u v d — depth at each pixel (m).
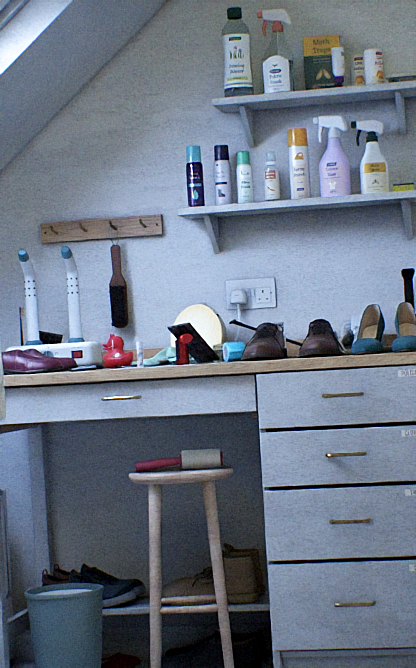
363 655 4.270
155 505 4.370
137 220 4.878
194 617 4.867
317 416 4.252
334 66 4.651
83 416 4.391
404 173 4.743
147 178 4.888
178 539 4.875
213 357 4.416
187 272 4.866
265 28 4.741
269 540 4.278
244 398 4.307
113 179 4.908
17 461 4.969
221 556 4.371
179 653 4.752
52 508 4.949
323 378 4.249
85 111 4.924
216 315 4.686
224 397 4.317
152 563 4.363
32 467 4.890
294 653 4.305
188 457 4.429
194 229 4.862
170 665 4.632
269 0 4.816
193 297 4.863
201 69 4.856
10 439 4.973
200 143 4.857
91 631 4.461
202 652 4.620
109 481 4.915
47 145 4.947
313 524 4.255
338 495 4.243
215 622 4.855
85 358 4.633
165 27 4.876
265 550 4.825
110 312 4.912
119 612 4.650
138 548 4.898
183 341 4.334
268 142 4.818
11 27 4.328
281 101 4.678
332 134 4.674
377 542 4.224
